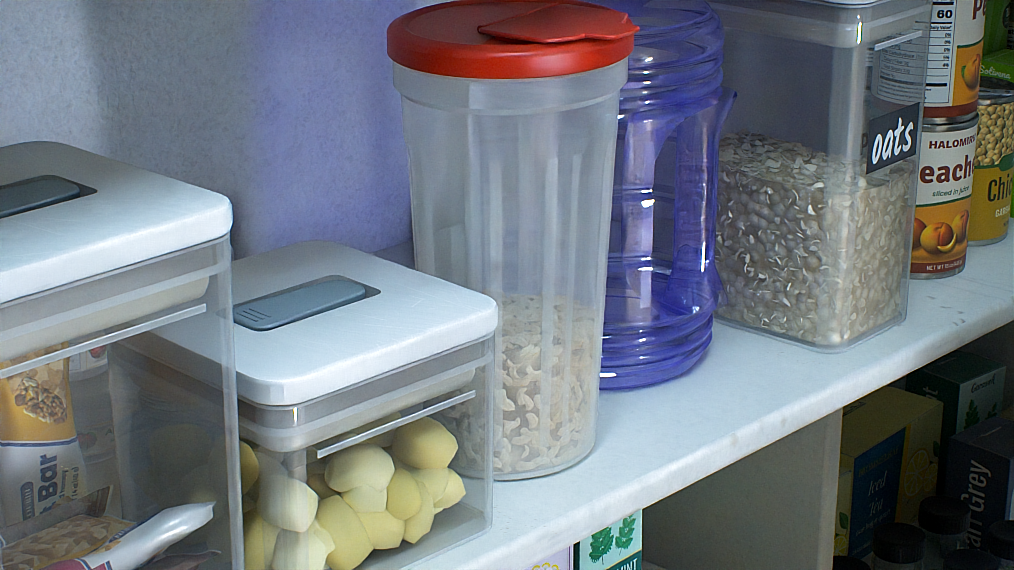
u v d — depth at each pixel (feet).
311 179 4.422
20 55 3.779
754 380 3.880
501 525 3.284
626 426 3.669
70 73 3.874
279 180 4.351
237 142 4.235
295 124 4.346
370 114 4.509
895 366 4.012
